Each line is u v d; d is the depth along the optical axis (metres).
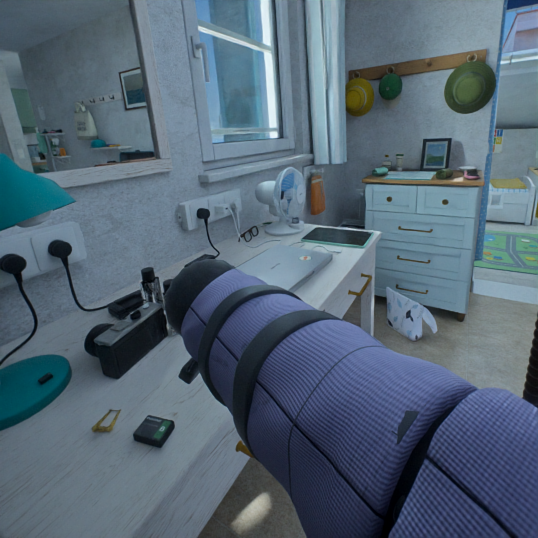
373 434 0.088
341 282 0.840
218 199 1.135
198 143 1.076
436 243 1.726
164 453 0.403
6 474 0.389
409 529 0.068
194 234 1.095
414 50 1.923
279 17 1.529
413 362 0.112
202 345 0.180
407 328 1.679
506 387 1.345
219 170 1.178
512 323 1.765
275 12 1.528
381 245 1.892
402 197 1.760
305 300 0.749
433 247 1.740
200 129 1.121
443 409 0.091
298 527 0.911
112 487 0.367
